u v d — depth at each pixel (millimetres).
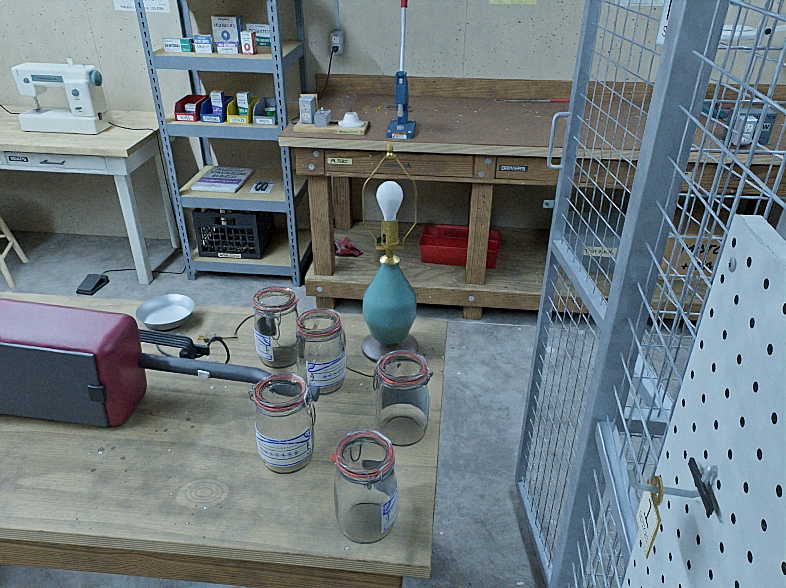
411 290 1503
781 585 318
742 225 383
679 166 662
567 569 1004
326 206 2881
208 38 2848
